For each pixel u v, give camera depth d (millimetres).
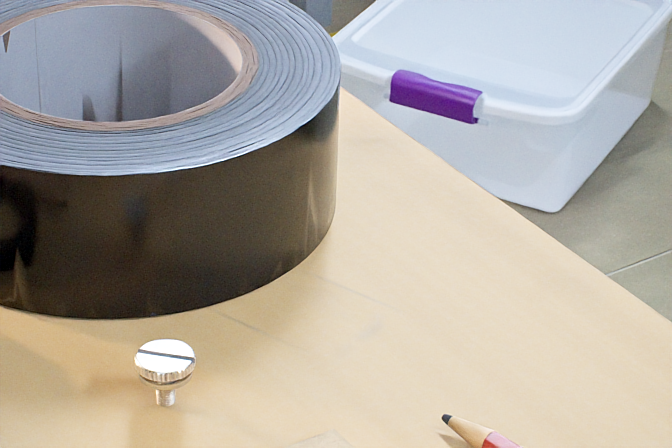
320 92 556
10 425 496
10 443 489
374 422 502
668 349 535
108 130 532
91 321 537
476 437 489
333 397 511
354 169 615
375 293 554
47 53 601
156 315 539
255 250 544
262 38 585
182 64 607
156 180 515
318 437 490
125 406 504
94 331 533
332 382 516
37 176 513
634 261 2228
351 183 607
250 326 538
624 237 2273
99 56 610
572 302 554
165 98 617
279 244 551
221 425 499
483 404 510
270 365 522
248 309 545
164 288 534
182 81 611
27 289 534
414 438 497
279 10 602
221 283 542
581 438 499
